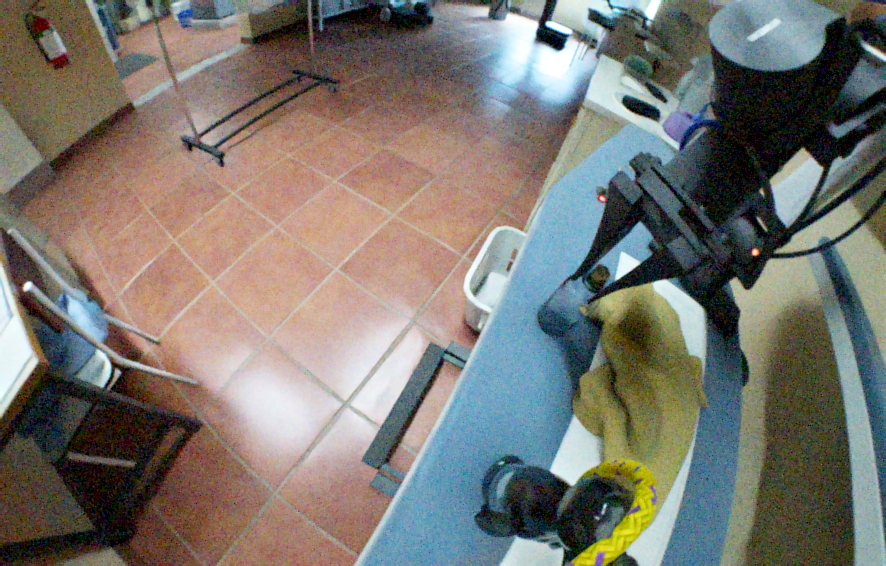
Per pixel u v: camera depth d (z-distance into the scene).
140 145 1.652
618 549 0.079
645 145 0.603
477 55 3.003
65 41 1.023
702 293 0.367
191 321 1.122
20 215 0.713
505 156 1.963
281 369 1.099
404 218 1.555
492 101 2.381
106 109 1.654
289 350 1.142
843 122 0.082
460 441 0.253
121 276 1.150
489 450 0.251
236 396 1.015
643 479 0.102
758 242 0.258
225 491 0.835
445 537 0.209
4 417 0.238
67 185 1.382
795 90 0.073
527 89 2.662
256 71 2.310
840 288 0.224
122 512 0.675
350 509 0.891
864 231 0.247
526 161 1.973
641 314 0.306
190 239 1.319
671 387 0.260
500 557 0.204
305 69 2.366
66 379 0.383
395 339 1.232
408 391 1.042
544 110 2.462
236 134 1.621
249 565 0.719
